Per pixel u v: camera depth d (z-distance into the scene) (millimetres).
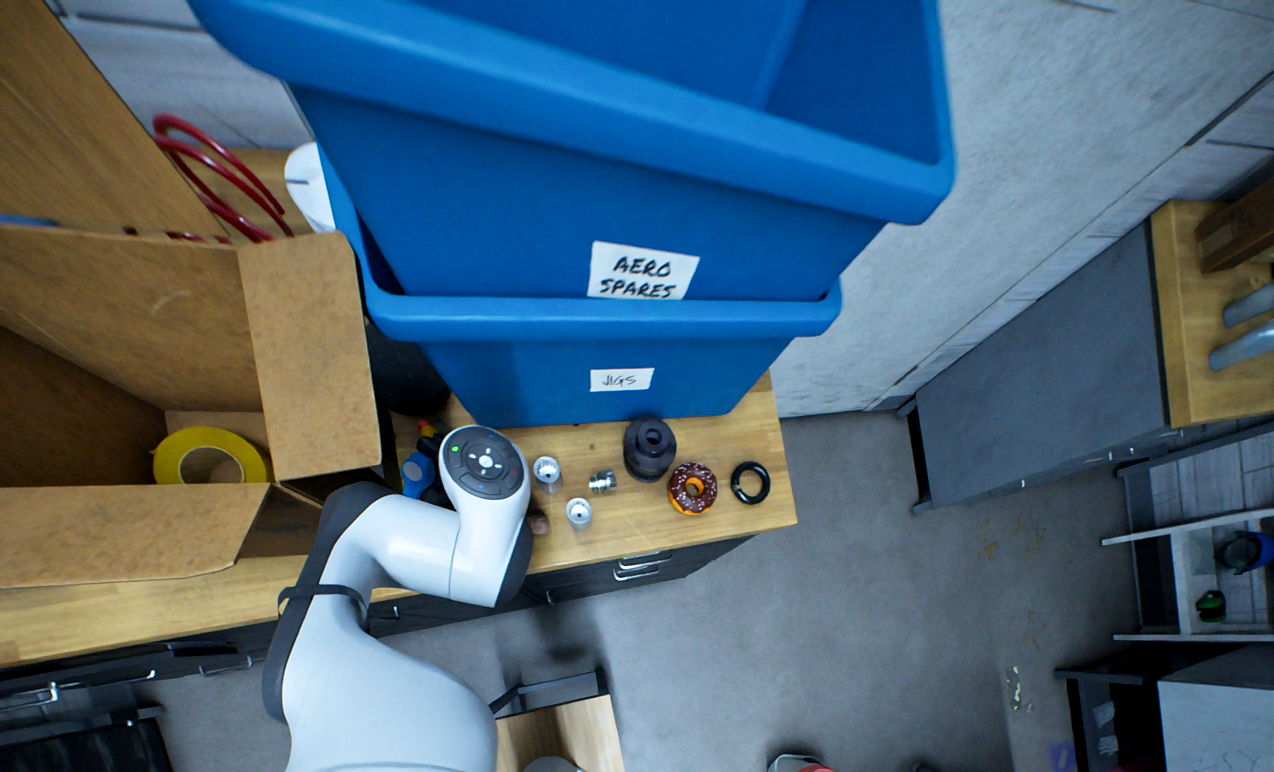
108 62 434
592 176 276
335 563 257
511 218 297
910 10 315
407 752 176
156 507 298
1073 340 1187
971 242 956
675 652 1616
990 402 1442
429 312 341
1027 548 2065
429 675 215
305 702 188
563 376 489
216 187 513
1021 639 2075
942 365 1538
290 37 181
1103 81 670
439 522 321
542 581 860
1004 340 1357
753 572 1689
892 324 1209
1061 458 1279
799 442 1723
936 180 312
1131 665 2105
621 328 393
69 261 318
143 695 1208
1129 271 1050
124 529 284
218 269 338
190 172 458
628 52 408
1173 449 2029
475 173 263
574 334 389
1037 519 2075
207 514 301
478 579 338
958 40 574
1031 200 874
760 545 1693
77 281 334
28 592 482
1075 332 1179
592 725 829
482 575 337
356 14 182
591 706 827
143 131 257
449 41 195
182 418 509
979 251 991
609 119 231
